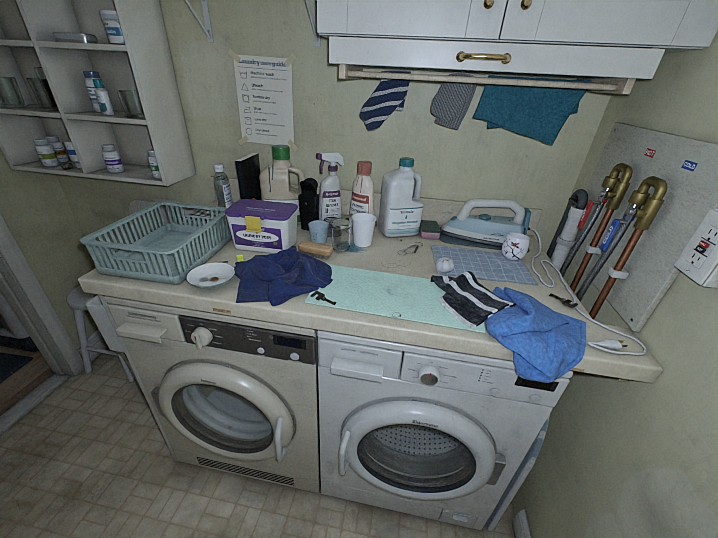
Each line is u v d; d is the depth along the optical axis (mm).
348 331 743
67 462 1299
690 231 610
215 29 1046
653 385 665
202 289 803
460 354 750
